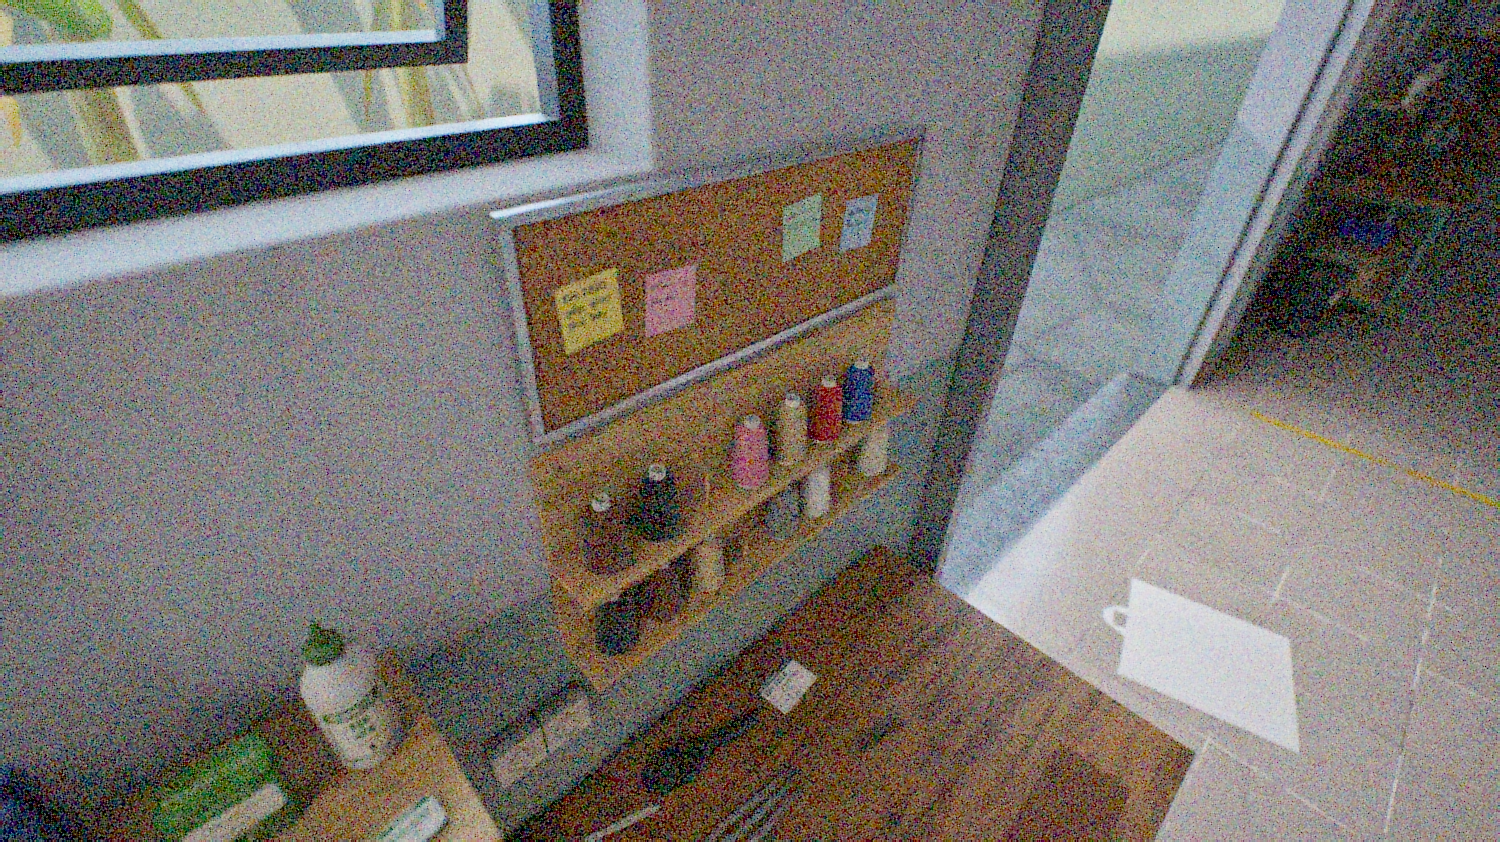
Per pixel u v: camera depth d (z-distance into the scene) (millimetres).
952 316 1368
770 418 1031
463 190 613
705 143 732
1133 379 3844
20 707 505
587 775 1140
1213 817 1829
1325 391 3780
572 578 822
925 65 946
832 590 1474
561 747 1047
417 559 703
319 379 556
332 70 734
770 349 979
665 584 913
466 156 677
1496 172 8560
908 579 1506
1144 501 2942
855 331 1096
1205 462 3193
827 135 865
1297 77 2936
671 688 1215
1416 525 2848
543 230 626
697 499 950
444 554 725
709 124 725
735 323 879
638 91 668
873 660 1326
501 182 639
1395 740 2027
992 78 1084
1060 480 3053
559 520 805
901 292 1177
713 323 848
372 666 581
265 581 598
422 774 611
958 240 1243
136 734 576
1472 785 1915
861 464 1242
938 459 1623
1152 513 2877
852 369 1072
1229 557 2665
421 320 595
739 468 946
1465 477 3138
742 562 1065
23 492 452
